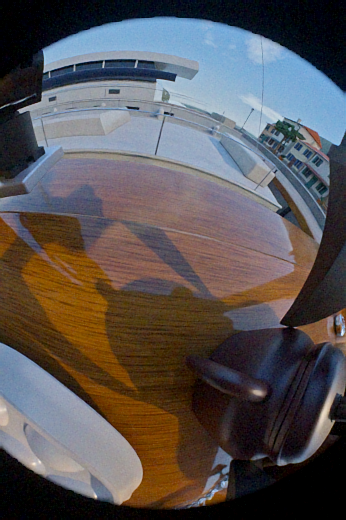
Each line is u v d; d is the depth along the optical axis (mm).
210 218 207
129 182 200
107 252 82
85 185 178
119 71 841
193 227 189
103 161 215
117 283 76
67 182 174
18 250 64
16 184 67
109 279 76
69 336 57
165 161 1582
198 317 79
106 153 1441
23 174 72
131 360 61
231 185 1853
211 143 2694
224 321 82
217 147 2637
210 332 77
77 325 61
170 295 81
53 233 77
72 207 157
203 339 74
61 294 65
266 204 2073
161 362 64
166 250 93
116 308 70
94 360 56
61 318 60
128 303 73
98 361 56
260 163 1796
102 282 74
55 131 1348
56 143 1368
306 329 98
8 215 70
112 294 73
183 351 69
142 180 210
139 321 71
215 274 95
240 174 2085
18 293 55
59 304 62
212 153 2228
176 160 1558
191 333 74
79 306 65
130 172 214
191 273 90
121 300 73
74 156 1393
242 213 243
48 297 61
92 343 59
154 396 54
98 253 80
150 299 77
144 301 76
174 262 90
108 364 57
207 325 78
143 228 96
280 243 246
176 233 101
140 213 177
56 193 160
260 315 90
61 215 84
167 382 59
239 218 232
